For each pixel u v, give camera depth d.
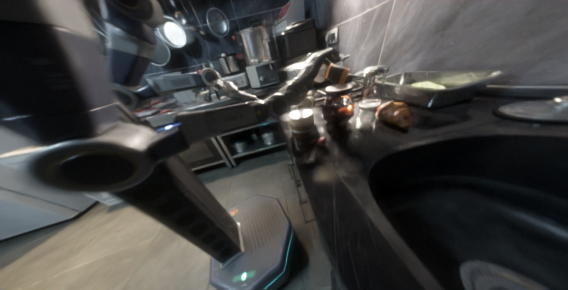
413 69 0.599
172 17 1.373
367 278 0.172
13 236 1.657
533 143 0.307
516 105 0.369
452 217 0.373
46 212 1.512
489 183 0.364
